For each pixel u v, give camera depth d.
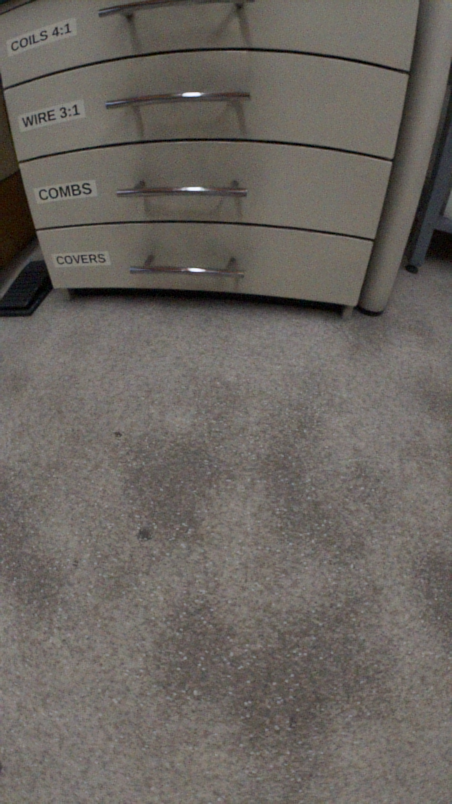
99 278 0.540
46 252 0.501
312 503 0.378
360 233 0.439
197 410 0.452
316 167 0.376
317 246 0.466
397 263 0.506
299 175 0.388
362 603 0.308
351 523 0.363
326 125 0.330
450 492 0.384
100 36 0.244
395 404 0.468
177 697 0.249
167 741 0.221
